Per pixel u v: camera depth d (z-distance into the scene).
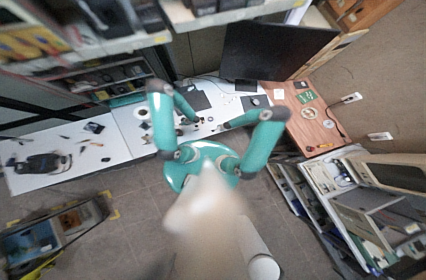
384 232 0.670
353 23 0.564
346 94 0.833
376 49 0.630
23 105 0.731
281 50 0.572
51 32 0.282
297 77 0.956
